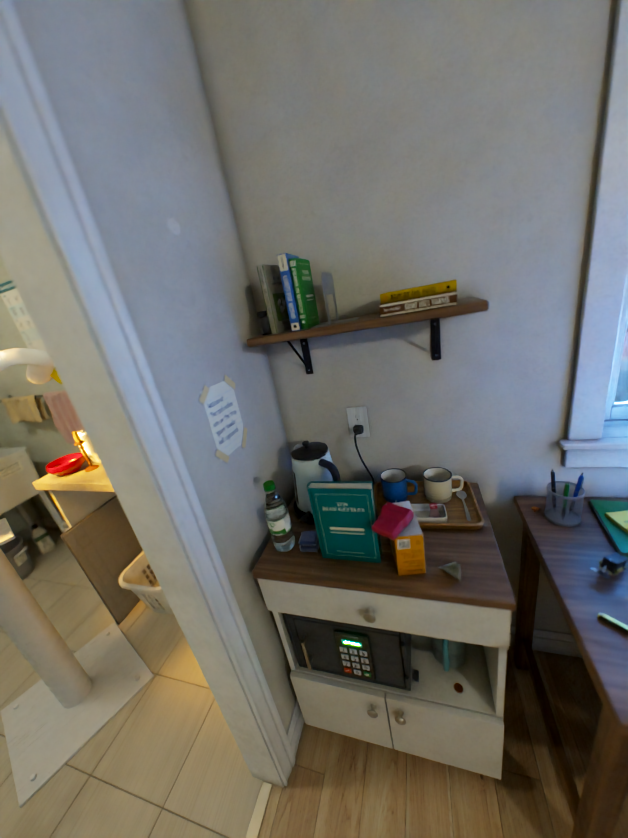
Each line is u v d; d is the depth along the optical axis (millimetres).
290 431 1180
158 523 647
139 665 1462
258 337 863
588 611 647
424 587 709
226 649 779
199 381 744
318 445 985
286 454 1187
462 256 815
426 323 902
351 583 754
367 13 691
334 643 922
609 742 562
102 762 1160
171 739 1187
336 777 1015
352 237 869
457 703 865
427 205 794
